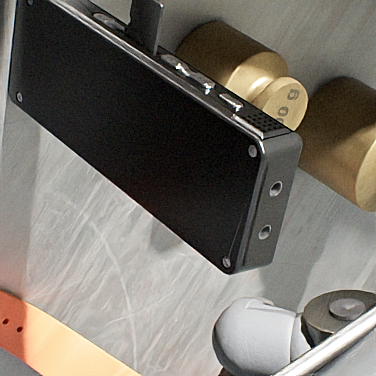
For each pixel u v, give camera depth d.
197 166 0.235
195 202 0.238
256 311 0.144
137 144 0.251
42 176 0.318
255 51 0.316
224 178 0.229
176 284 0.389
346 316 0.139
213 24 0.330
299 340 0.140
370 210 0.384
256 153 0.220
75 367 0.347
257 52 0.316
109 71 0.254
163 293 0.387
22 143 0.306
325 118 0.379
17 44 0.284
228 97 0.232
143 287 0.377
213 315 0.415
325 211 0.430
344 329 0.105
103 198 0.340
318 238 0.437
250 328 0.143
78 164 0.325
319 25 0.368
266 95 0.309
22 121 0.302
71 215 0.335
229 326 0.145
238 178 0.226
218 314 0.417
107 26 0.257
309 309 0.142
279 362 0.141
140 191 0.254
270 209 0.229
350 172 0.370
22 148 0.307
